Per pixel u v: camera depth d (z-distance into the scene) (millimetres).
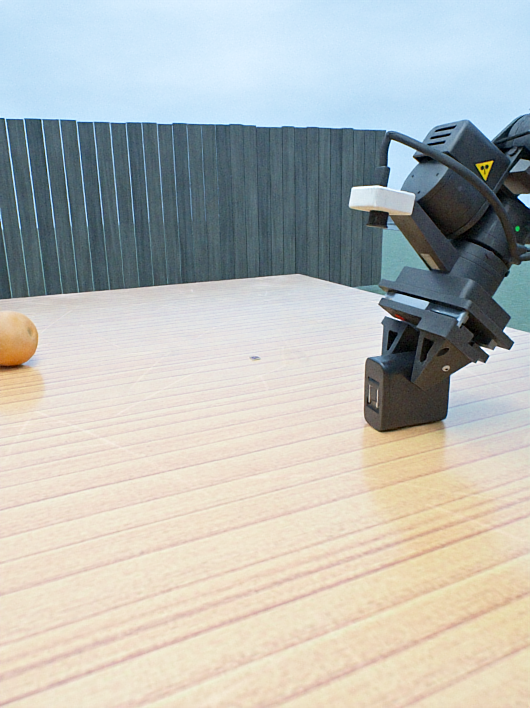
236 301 1051
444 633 254
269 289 1175
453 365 442
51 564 307
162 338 790
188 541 325
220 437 464
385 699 221
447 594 278
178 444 452
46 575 299
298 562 305
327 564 302
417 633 254
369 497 368
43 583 292
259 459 424
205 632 257
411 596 277
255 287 1204
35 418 512
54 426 494
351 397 547
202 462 421
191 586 288
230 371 636
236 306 1005
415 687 226
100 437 469
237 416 507
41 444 458
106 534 334
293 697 223
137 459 428
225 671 236
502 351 691
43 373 644
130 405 539
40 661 243
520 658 239
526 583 285
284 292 1136
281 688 227
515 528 331
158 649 248
